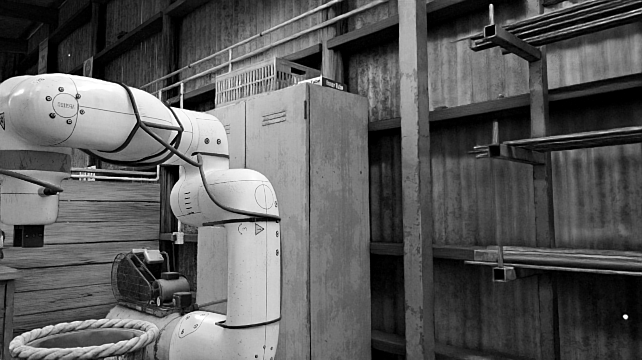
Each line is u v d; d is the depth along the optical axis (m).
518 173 2.011
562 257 1.448
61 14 6.701
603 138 1.396
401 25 2.125
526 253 1.568
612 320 1.745
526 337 1.955
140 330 2.138
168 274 3.155
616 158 1.748
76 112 0.488
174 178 4.048
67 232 3.453
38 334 1.995
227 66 3.626
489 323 2.067
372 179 2.561
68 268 3.442
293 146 2.152
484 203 2.110
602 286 1.761
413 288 2.008
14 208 0.498
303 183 2.092
